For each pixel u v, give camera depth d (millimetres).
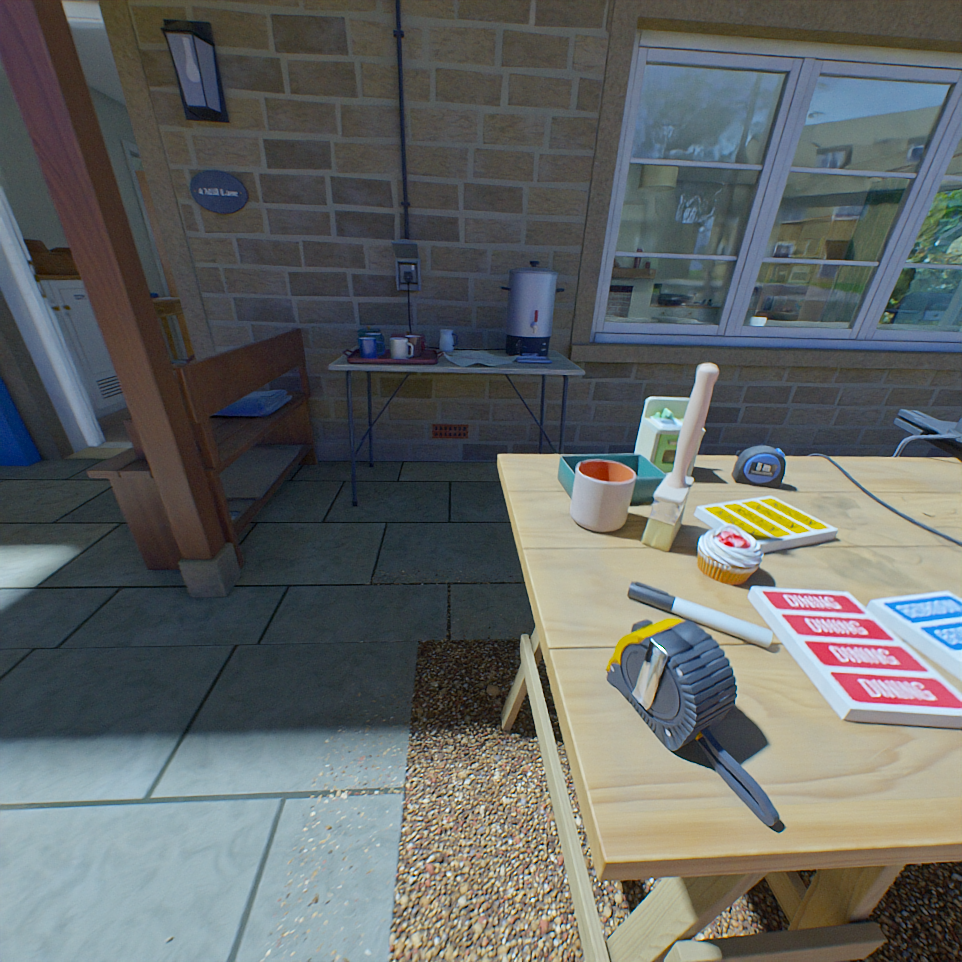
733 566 473
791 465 826
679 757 308
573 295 2282
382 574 1666
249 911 778
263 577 1625
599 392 2541
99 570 1632
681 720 295
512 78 1854
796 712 344
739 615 443
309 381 2418
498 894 815
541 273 1908
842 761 309
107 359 3269
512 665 1299
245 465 2179
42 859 834
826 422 2720
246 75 1803
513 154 1980
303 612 1463
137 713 1114
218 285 2165
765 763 306
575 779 311
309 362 2369
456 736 1092
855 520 636
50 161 934
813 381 2585
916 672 364
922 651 405
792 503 680
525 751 1063
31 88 878
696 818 273
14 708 1117
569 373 1853
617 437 2688
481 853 870
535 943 753
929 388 2649
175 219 2020
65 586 1547
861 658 376
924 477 793
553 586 476
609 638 409
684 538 575
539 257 2187
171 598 1506
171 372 1236
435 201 2049
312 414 2510
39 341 2410
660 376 2516
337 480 2410
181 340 4607
